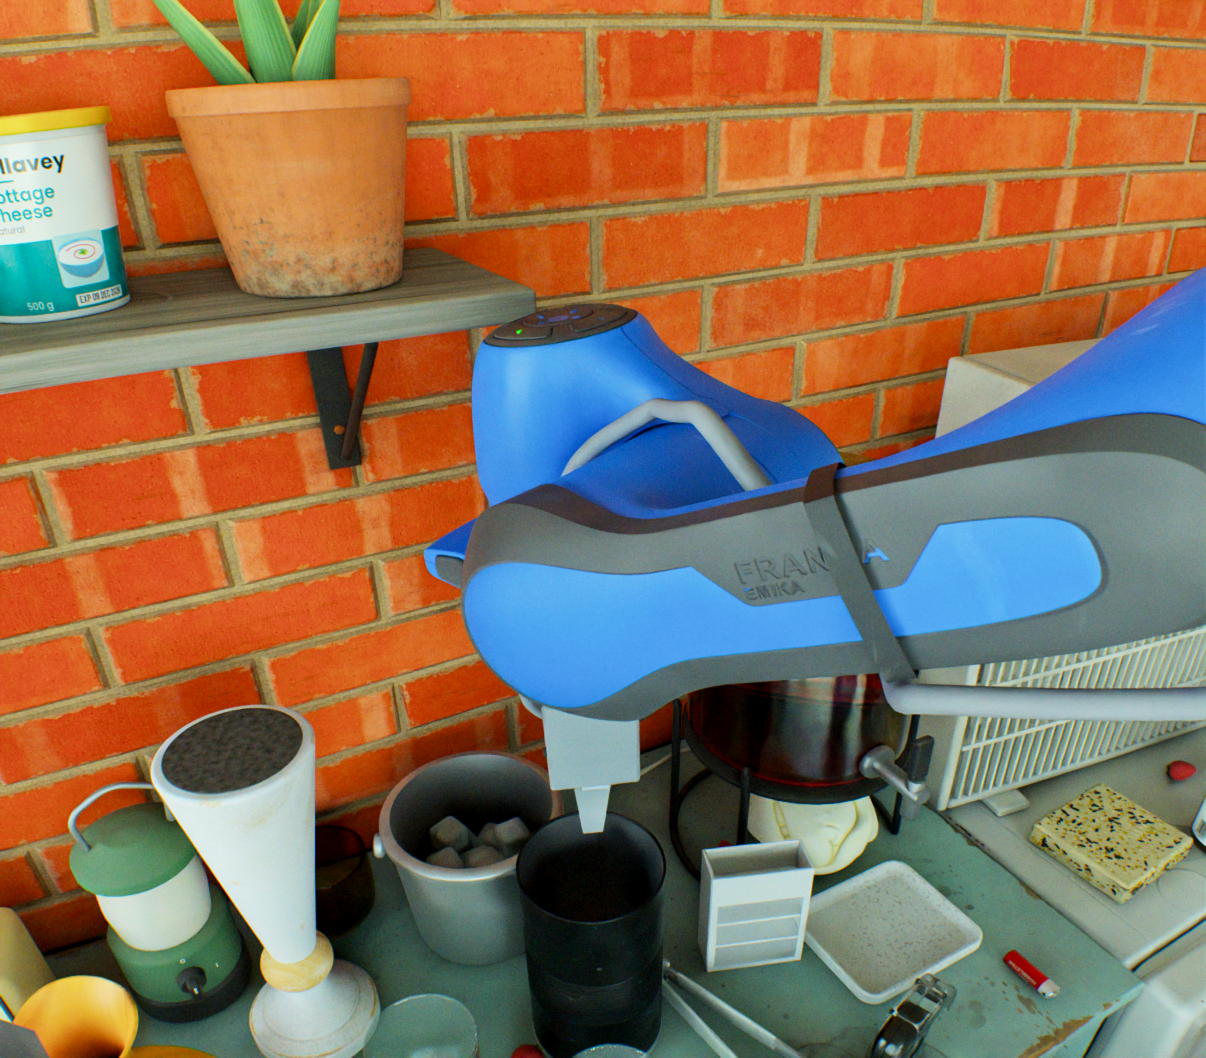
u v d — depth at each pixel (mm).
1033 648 227
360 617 778
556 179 684
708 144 730
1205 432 195
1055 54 837
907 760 786
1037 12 807
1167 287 1063
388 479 732
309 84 445
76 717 706
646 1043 686
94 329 460
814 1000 733
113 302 497
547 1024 671
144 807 700
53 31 510
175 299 519
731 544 260
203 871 714
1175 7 879
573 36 644
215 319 471
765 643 268
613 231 723
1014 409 229
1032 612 222
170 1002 708
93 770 734
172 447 651
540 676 317
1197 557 198
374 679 813
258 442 674
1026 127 861
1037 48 825
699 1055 694
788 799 748
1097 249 980
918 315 911
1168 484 196
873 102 777
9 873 738
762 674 277
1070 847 858
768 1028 712
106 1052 556
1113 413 207
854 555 236
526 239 694
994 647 232
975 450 223
